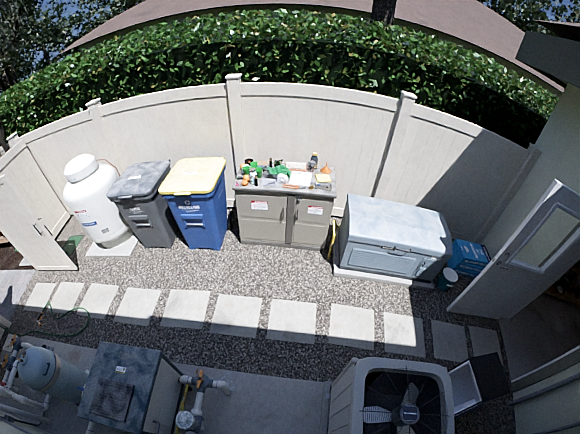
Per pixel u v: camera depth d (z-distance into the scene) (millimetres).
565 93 949
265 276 3137
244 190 2569
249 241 3312
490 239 2953
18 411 1944
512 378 2461
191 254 3334
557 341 2625
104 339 2844
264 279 3118
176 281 3153
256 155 2851
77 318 2987
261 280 3113
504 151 1906
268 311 2931
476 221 2954
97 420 1768
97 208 2709
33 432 1935
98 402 1806
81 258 3447
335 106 2135
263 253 3295
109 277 3243
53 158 2799
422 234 2486
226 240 3417
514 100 1787
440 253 2472
